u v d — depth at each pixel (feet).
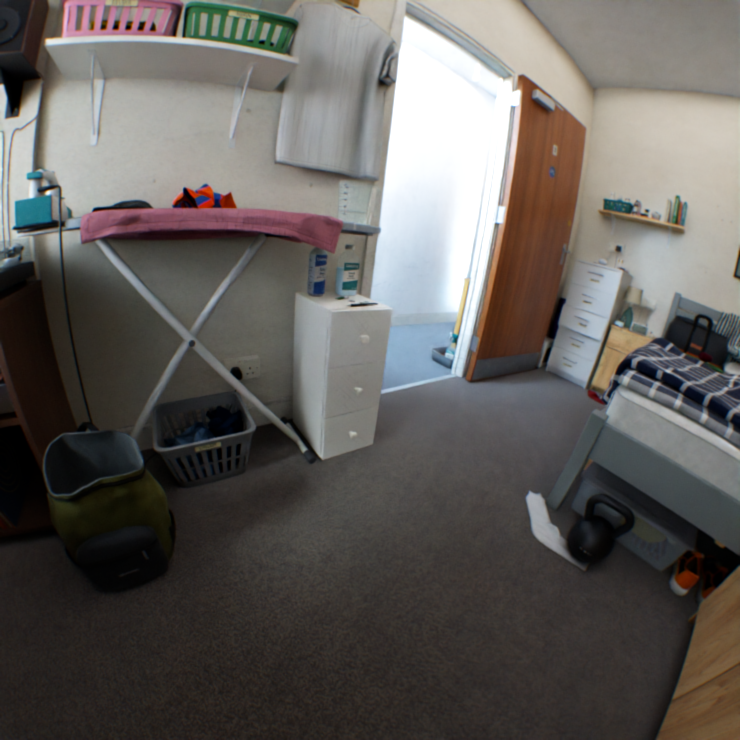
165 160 2.512
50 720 0.705
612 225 6.732
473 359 6.587
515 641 1.957
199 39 1.617
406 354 7.957
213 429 3.414
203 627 1.854
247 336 3.907
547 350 8.092
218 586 2.221
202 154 2.695
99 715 0.928
